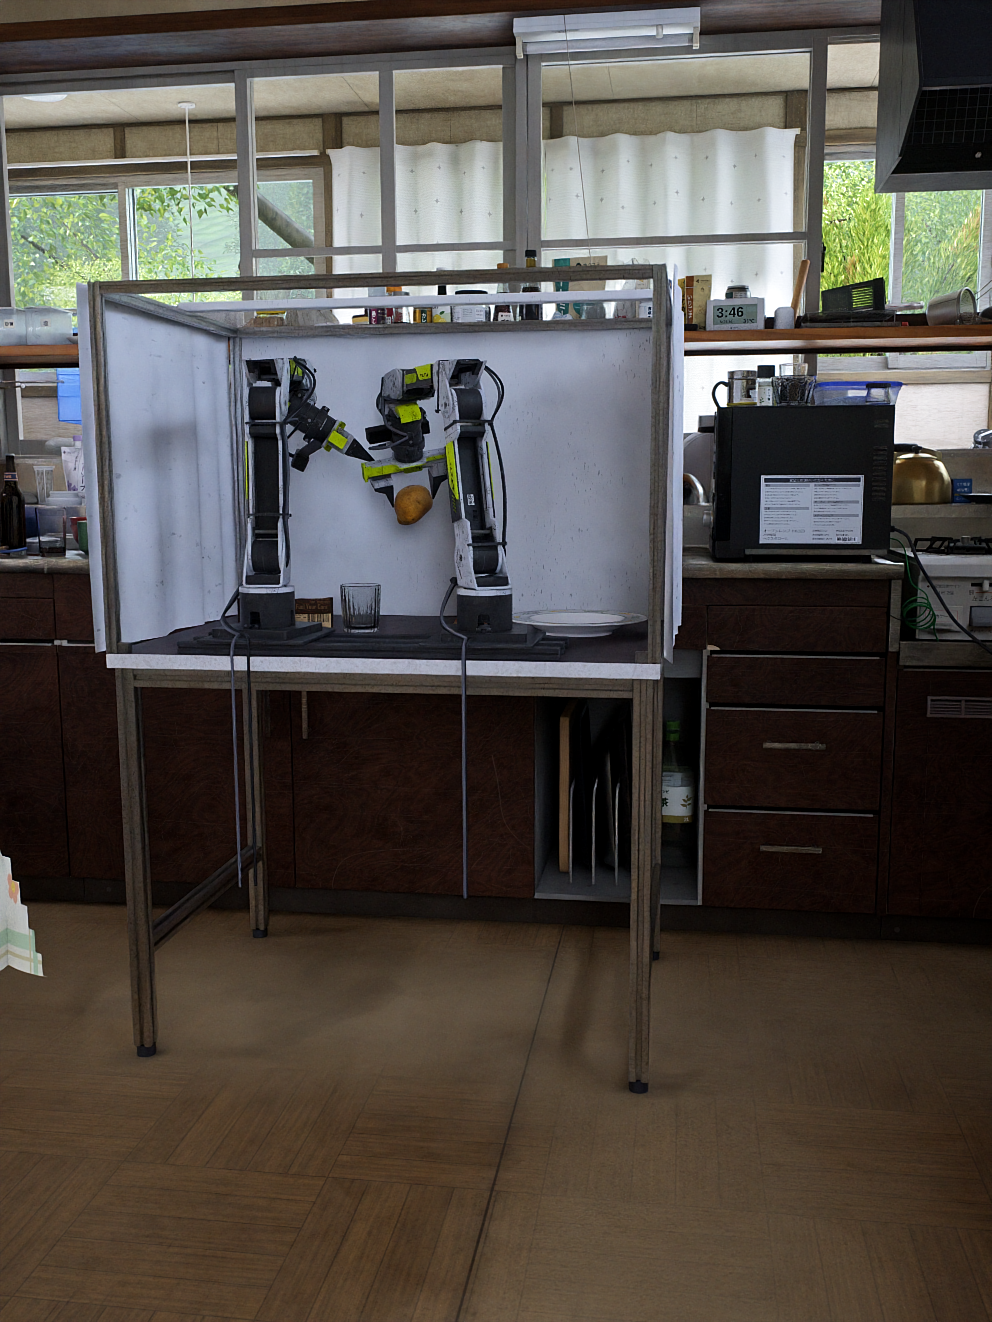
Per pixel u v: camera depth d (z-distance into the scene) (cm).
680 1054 221.9
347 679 205.5
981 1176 182.7
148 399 227.1
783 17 320.9
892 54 284.6
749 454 263.9
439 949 272.2
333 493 267.1
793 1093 207.6
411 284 193.6
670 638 197.4
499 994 248.2
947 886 266.2
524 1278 159.7
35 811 295.5
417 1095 207.5
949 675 259.8
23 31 335.1
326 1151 190.2
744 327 320.7
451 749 278.1
